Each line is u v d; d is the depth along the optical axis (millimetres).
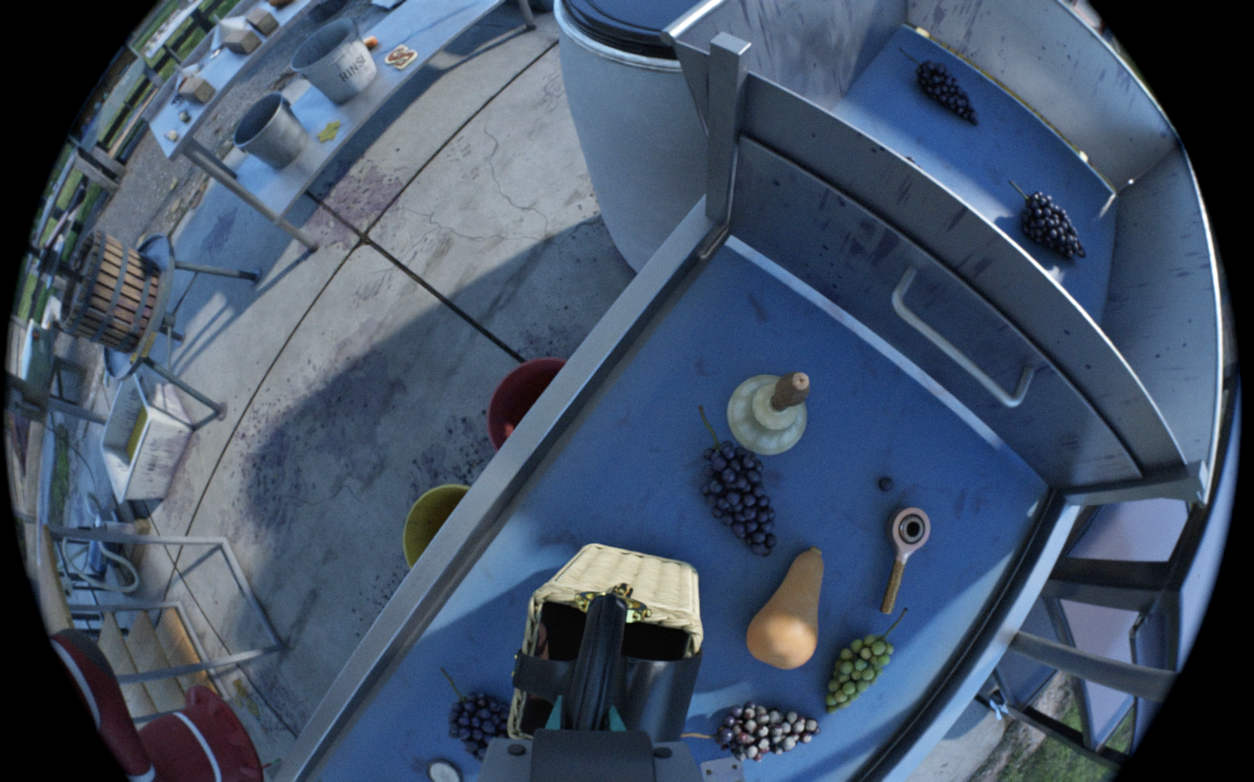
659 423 531
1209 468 202
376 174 1762
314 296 1690
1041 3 361
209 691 523
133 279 1097
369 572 1477
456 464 1506
